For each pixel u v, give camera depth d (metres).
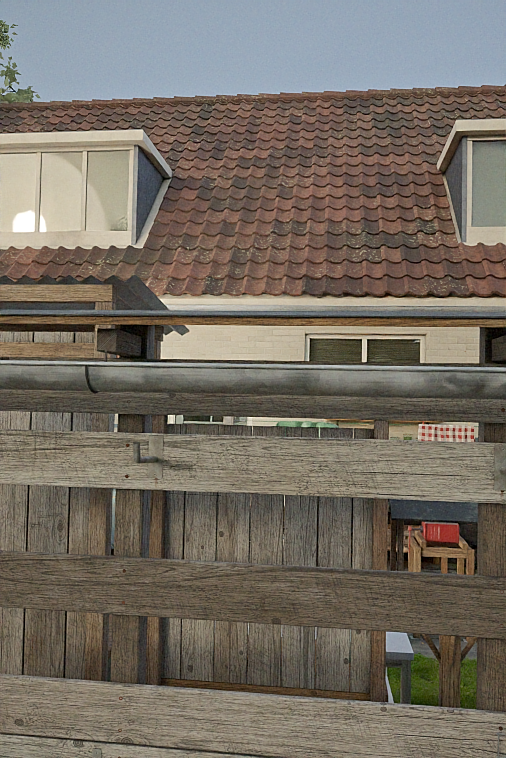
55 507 2.254
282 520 2.367
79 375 1.303
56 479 1.583
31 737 1.570
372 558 2.286
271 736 1.498
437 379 1.216
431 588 1.467
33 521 2.262
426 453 1.480
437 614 1.464
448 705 2.489
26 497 2.268
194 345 7.791
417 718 1.462
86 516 2.239
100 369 1.294
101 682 1.560
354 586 1.489
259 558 2.372
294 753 1.491
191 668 2.388
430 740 1.457
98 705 1.550
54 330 2.897
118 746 1.541
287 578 1.508
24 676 1.584
